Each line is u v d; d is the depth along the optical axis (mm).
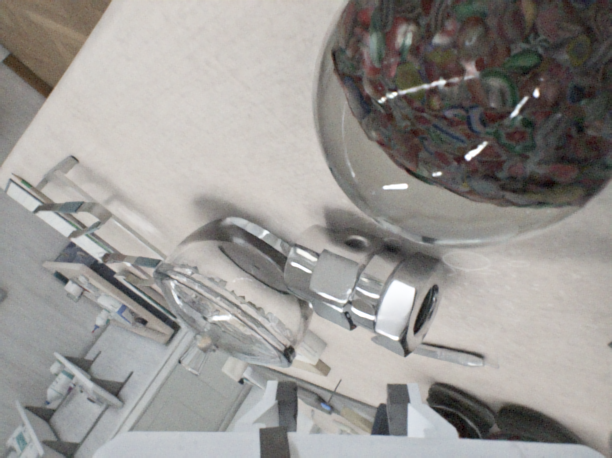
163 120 402
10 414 3299
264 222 457
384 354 573
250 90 304
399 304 319
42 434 2743
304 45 249
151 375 2577
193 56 308
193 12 276
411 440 230
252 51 274
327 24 230
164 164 476
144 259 702
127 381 2736
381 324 324
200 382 2491
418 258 336
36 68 3359
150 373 2600
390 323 321
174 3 278
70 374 3119
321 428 1526
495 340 393
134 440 237
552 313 320
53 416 3173
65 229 1049
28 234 3389
